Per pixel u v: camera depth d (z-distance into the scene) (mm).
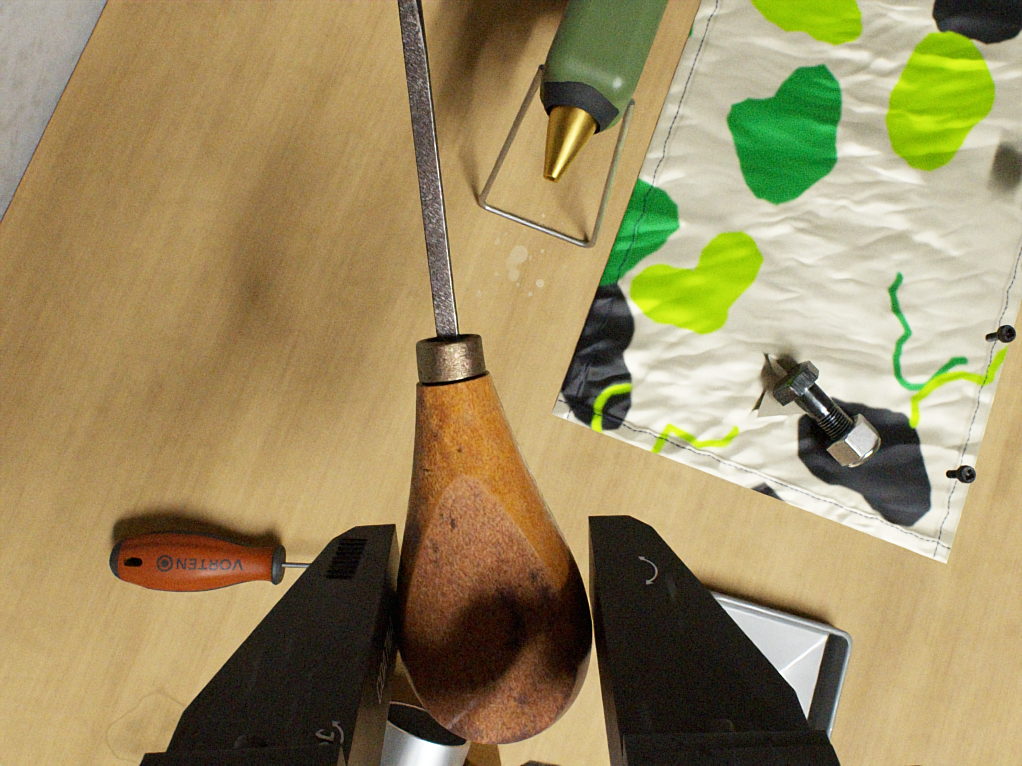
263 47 424
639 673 162
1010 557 418
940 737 405
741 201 431
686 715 152
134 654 385
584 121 298
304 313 409
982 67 450
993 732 407
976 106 446
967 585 415
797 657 402
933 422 423
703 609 177
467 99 428
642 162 431
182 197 412
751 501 413
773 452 415
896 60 446
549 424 411
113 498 393
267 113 420
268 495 398
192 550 369
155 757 142
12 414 394
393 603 201
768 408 412
